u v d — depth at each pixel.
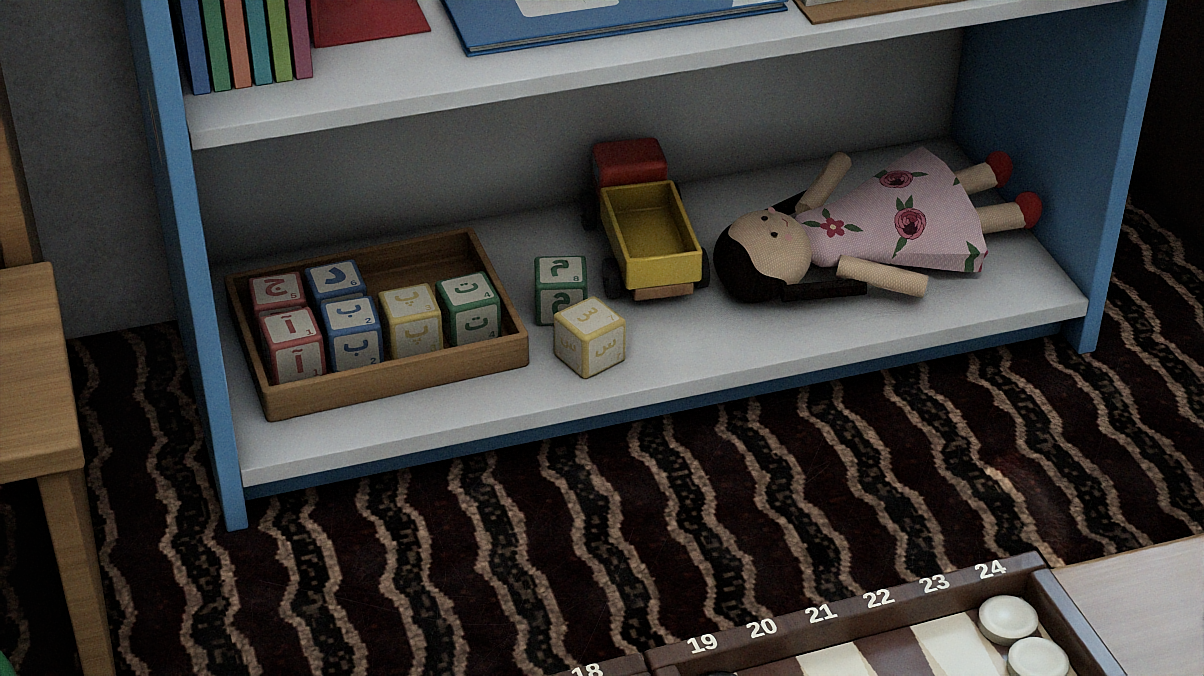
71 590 1.186
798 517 1.409
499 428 1.413
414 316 1.429
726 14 1.315
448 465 1.452
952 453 1.465
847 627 0.892
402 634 1.318
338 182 1.545
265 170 1.518
